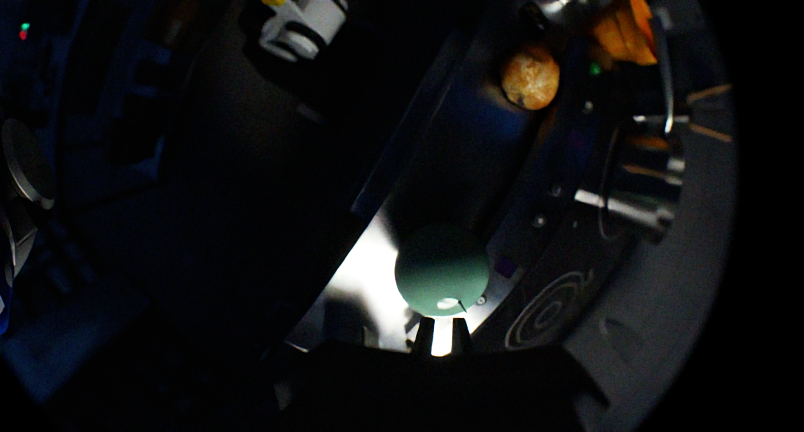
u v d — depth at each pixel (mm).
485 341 224
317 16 460
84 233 1567
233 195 1253
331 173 1192
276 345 360
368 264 290
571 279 201
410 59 1067
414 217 275
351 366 51
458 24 549
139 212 1358
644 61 102
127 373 856
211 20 894
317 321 315
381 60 1079
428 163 263
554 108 211
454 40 279
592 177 176
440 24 1017
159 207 1324
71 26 249
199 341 1601
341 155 1173
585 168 178
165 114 994
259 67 956
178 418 798
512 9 216
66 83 303
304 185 1212
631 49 113
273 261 1310
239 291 1385
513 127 247
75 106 378
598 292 240
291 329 330
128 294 1335
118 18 388
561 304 210
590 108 170
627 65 192
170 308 1542
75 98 354
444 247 186
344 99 1125
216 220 1293
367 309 304
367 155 1165
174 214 1319
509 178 258
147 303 1432
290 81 960
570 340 242
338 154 1173
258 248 1302
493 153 255
